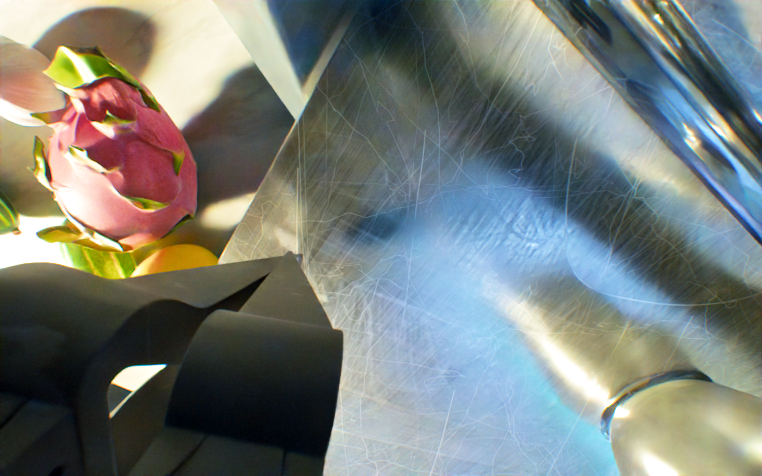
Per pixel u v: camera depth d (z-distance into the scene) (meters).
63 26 0.180
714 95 0.094
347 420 0.151
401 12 0.085
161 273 0.059
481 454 0.164
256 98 0.197
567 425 0.156
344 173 0.103
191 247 0.209
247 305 0.055
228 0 0.055
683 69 0.092
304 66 0.079
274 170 0.102
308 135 0.098
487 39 0.088
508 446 0.161
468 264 0.117
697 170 0.112
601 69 0.099
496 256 0.116
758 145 0.100
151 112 0.151
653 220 0.111
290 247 0.113
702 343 0.135
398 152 0.100
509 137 0.099
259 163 0.213
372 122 0.097
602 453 0.165
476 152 0.101
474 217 0.110
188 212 0.189
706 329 0.132
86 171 0.140
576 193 0.107
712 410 0.115
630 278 0.121
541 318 0.128
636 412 0.133
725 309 0.128
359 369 0.138
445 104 0.095
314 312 0.060
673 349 0.136
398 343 0.132
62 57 0.133
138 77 0.191
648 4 0.084
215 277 0.064
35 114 0.136
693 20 0.064
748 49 0.060
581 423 0.155
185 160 0.172
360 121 0.096
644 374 0.142
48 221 0.227
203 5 0.177
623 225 0.112
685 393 0.126
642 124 0.098
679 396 0.126
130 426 0.058
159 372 0.066
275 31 0.056
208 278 0.063
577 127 0.098
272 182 0.104
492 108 0.096
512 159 0.102
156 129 0.150
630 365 0.140
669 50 0.089
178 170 0.165
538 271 0.119
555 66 0.091
